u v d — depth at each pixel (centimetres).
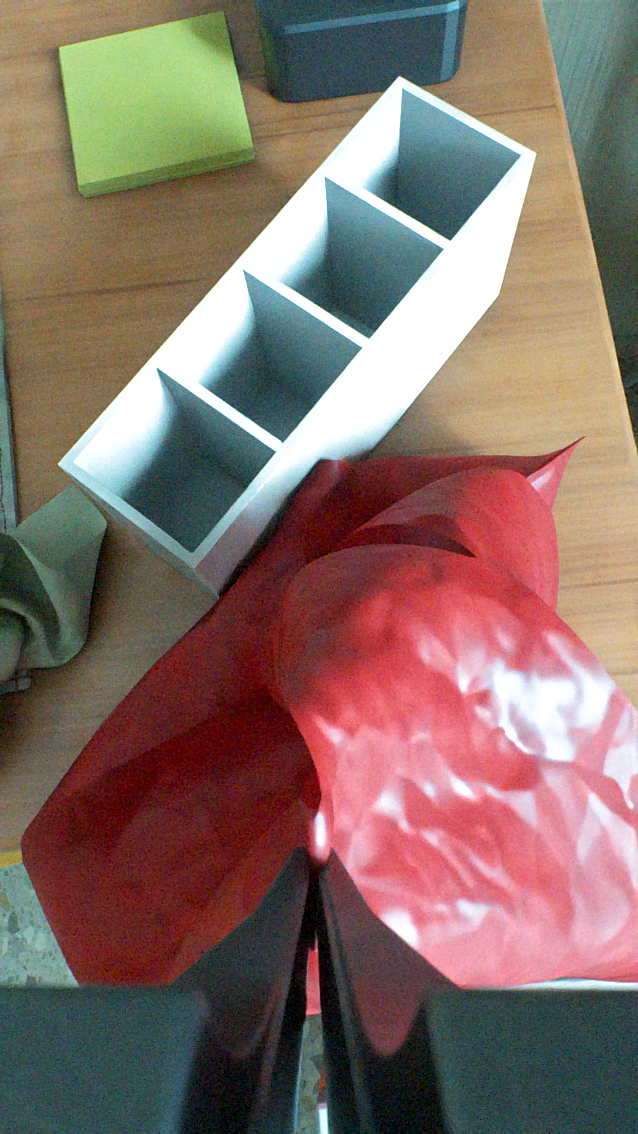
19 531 34.1
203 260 37.5
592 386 34.5
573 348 35.0
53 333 37.1
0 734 32.5
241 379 32.4
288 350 30.7
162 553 29.6
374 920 10.0
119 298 37.3
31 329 37.2
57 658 32.5
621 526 32.9
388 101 28.5
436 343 32.0
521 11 39.9
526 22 39.7
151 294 37.2
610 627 31.9
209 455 33.3
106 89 39.4
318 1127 29.7
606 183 77.1
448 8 35.0
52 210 38.8
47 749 32.2
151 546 30.8
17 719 32.6
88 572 31.9
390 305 32.4
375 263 30.5
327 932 9.9
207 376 29.8
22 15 42.1
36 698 32.7
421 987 8.0
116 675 32.8
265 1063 6.6
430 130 29.4
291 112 39.3
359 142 28.5
